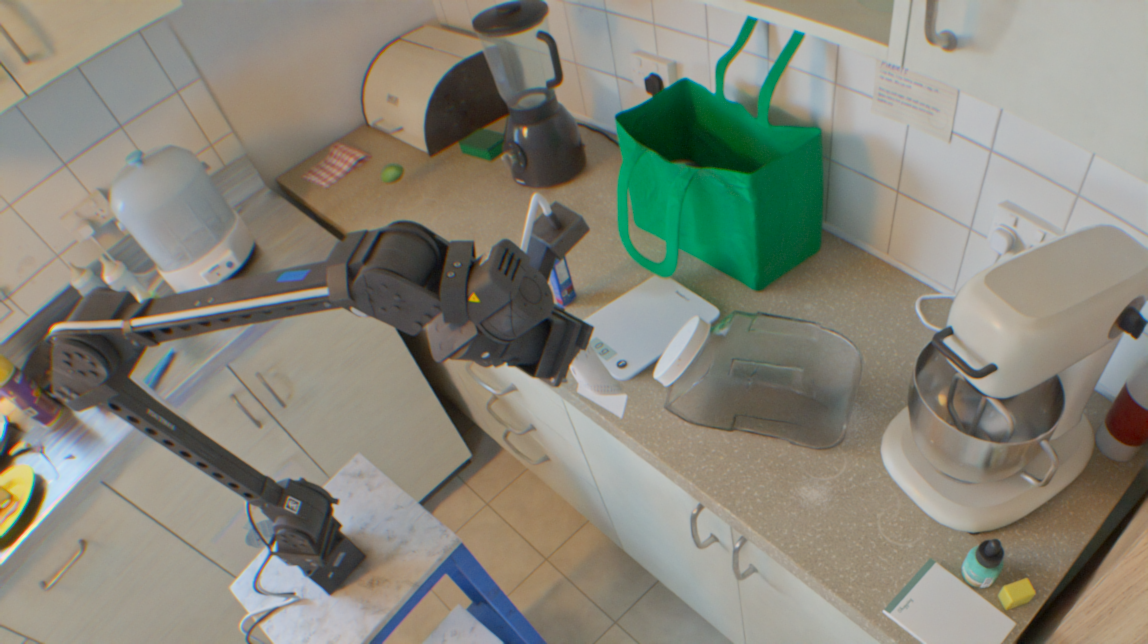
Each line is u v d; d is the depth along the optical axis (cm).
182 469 115.4
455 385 172.6
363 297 47.1
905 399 103.9
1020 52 47.2
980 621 89.7
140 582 120.2
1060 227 88.6
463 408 187.3
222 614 146.3
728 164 112.7
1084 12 41.0
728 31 94.1
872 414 102.4
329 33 115.5
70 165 90.1
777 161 90.4
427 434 171.6
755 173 88.9
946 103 83.4
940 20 48.9
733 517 95.2
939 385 93.1
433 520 102.3
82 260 104.2
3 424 97.0
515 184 124.6
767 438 100.0
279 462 136.6
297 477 143.5
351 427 148.7
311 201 125.1
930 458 87.7
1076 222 86.2
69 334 43.9
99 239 104.7
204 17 92.3
